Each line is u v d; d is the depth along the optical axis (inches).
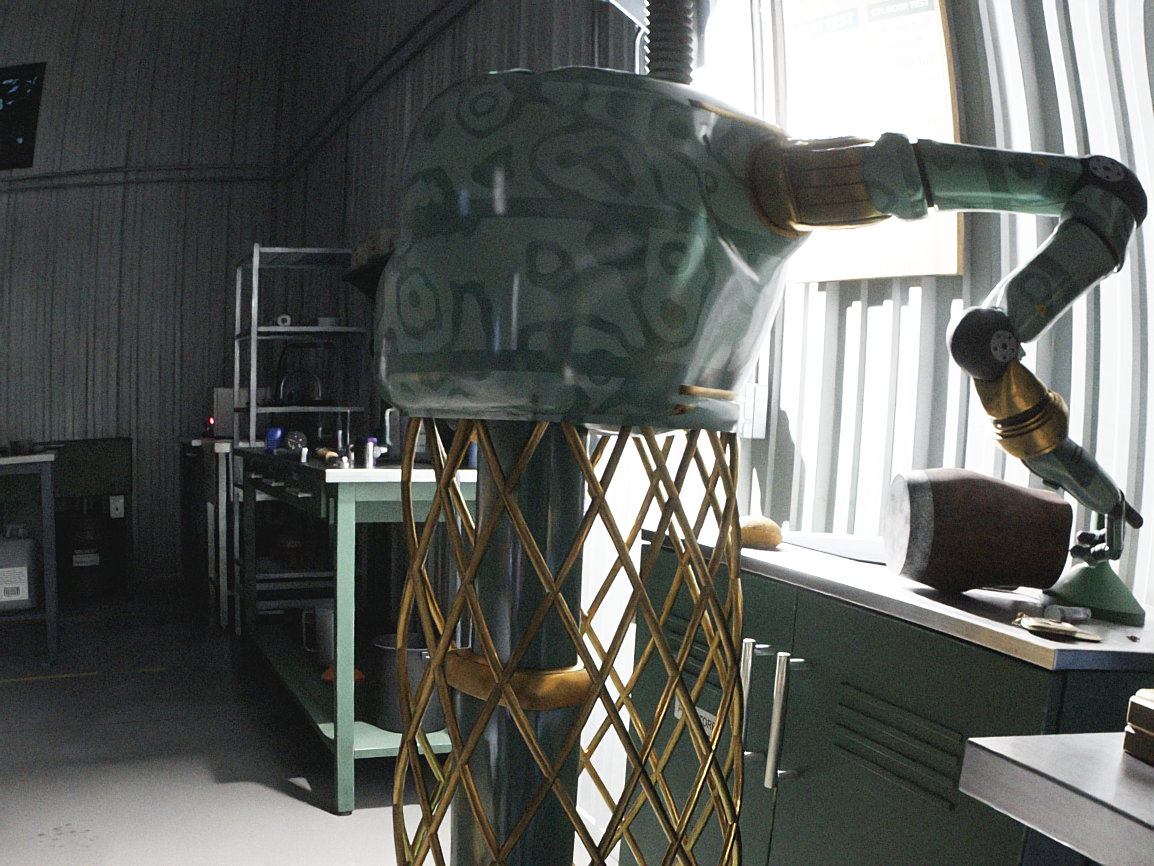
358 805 125.91
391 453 135.89
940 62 52.46
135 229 242.09
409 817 122.86
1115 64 40.62
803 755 50.10
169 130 234.82
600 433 37.48
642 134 29.79
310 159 225.83
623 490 104.11
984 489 42.39
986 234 55.84
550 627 37.90
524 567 37.18
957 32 51.29
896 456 68.08
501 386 32.03
